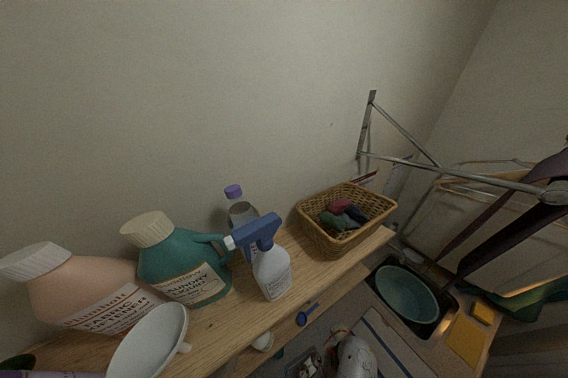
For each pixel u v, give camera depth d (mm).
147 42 184
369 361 399
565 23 419
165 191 278
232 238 187
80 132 193
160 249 215
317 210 511
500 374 715
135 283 247
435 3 369
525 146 538
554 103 468
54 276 183
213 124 263
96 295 210
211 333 285
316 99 339
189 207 317
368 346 426
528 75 490
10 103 159
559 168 269
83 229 246
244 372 415
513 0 471
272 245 234
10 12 137
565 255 464
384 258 1007
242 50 232
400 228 1096
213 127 265
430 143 775
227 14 205
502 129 568
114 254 289
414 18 361
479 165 572
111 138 209
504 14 491
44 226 220
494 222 577
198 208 329
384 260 996
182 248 233
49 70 161
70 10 151
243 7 209
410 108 550
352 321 734
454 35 466
